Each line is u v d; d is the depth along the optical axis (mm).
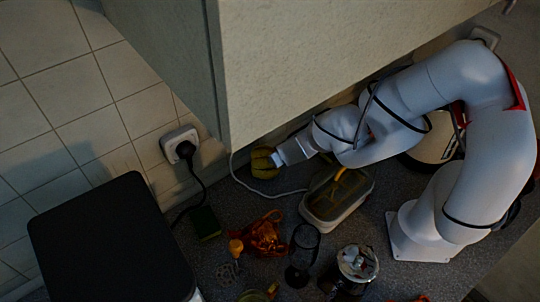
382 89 569
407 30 418
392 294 792
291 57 316
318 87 377
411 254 831
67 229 540
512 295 1457
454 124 574
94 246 522
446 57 494
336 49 352
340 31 337
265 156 932
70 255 514
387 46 413
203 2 248
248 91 310
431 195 720
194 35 285
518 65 1024
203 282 812
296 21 290
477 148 476
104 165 714
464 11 485
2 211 634
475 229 564
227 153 958
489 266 830
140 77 632
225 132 341
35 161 610
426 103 530
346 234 884
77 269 501
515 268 1379
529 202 937
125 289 483
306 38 312
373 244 867
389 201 942
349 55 374
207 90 321
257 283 810
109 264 505
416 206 779
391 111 561
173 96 709
